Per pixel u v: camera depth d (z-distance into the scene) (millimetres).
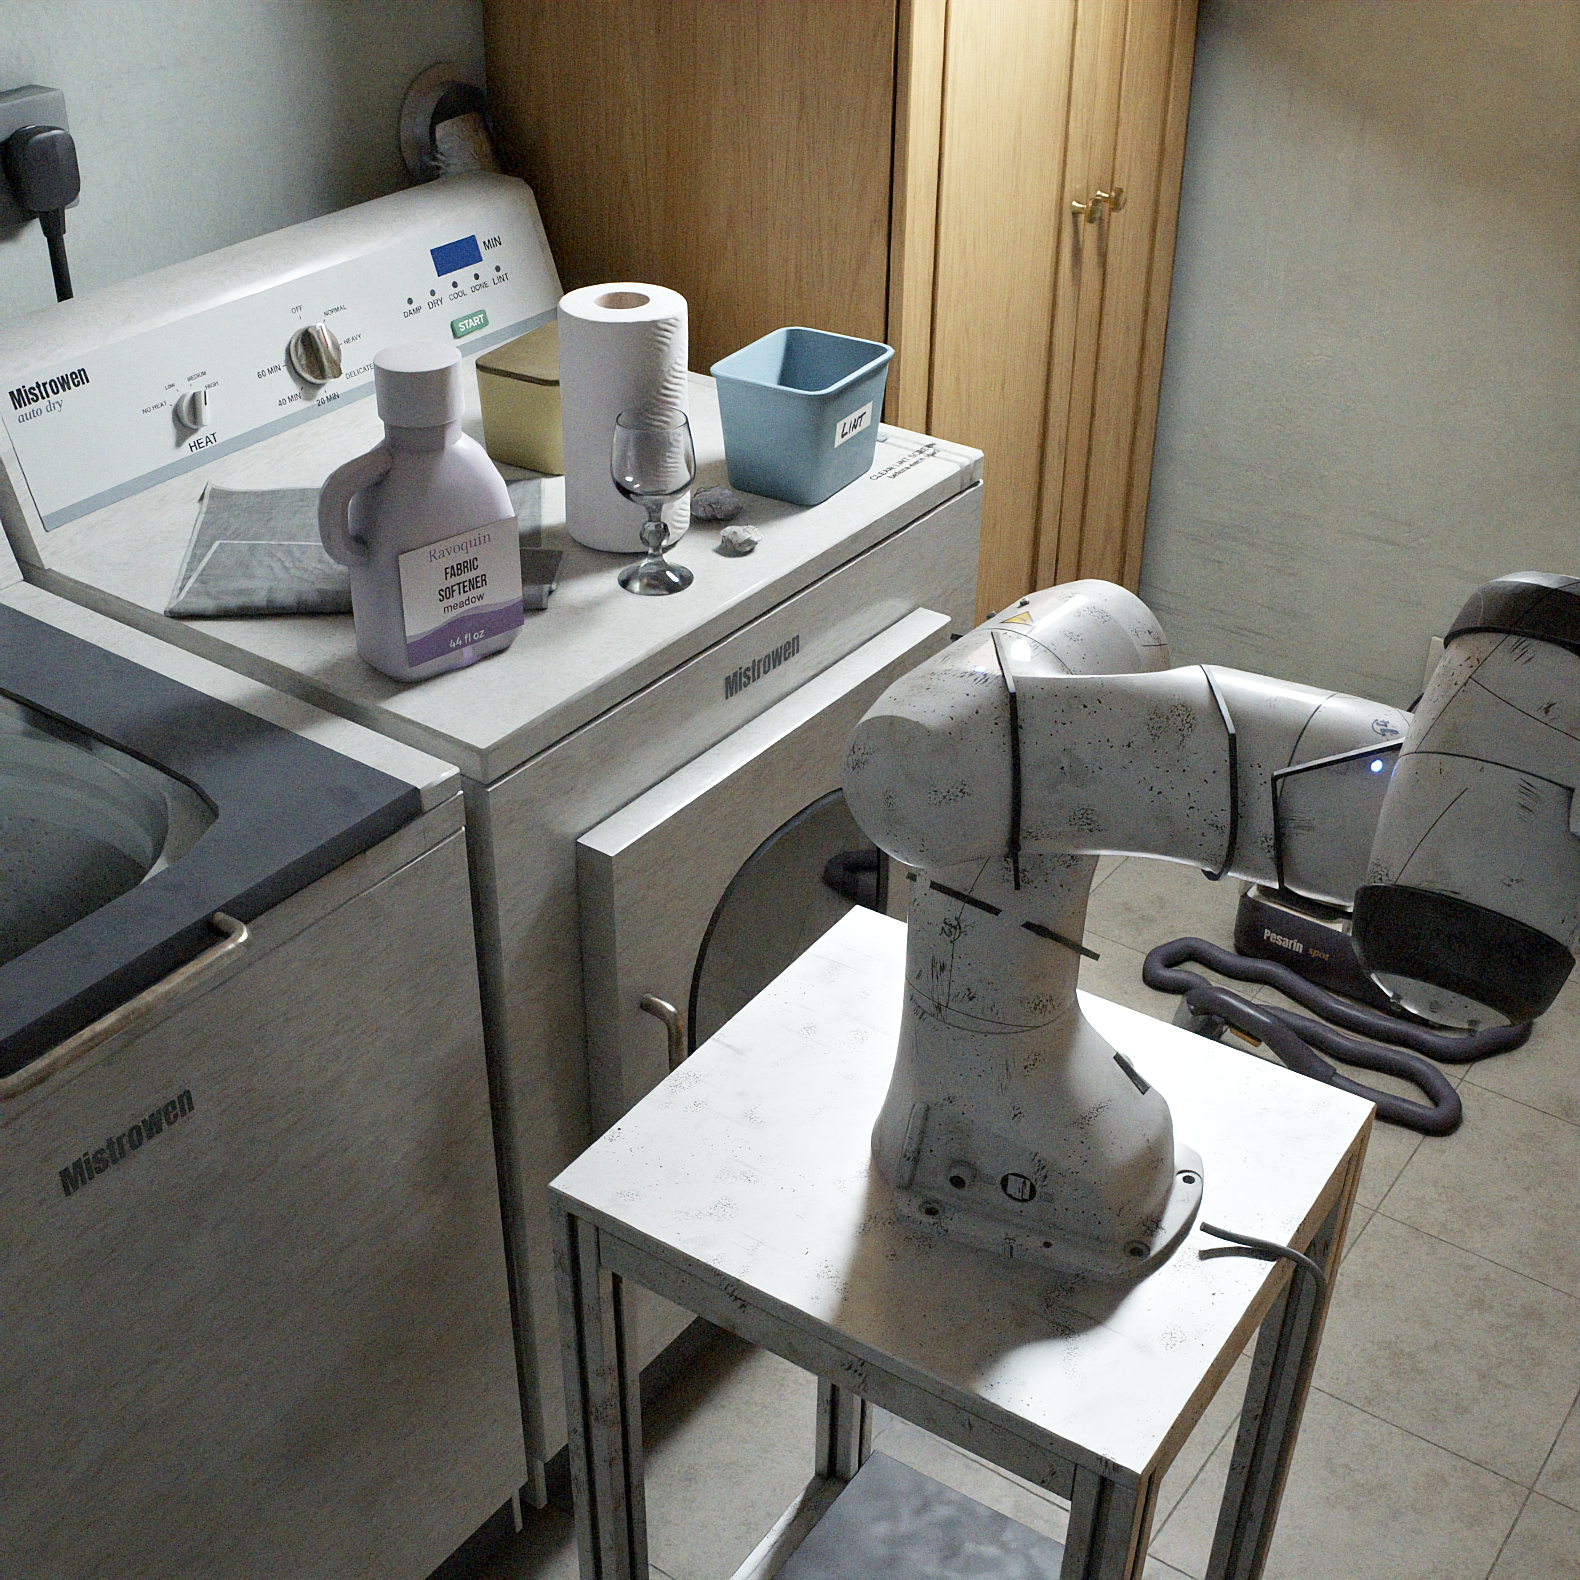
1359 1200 2445
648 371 1710
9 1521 1354
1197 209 2728
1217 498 2912
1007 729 1086
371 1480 1714
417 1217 1645
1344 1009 2719
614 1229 1306
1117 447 2774
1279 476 2837
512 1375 1853
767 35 2123
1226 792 1047
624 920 1683
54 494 1784
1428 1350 2239
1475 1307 2294
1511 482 2636
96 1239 1340
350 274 2035
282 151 2166
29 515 1767
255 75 2100
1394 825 921
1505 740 892
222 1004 1371
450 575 1578
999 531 2560
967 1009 1237
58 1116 1275
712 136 2225
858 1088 1413
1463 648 929
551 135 2360
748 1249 1280
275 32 2102
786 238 2228
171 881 1357
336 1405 1635
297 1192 1504
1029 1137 1255
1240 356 2790
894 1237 1290
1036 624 1164
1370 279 2627
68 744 1617
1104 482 2776
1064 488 2672
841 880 2163
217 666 1629
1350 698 1052
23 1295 1299
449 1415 1785
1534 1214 2423
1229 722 1042
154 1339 1422
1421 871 899
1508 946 879
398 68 2262
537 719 1565
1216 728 1056
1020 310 2413
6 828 1722
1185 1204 1304
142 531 1848
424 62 2292
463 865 1544
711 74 2188
